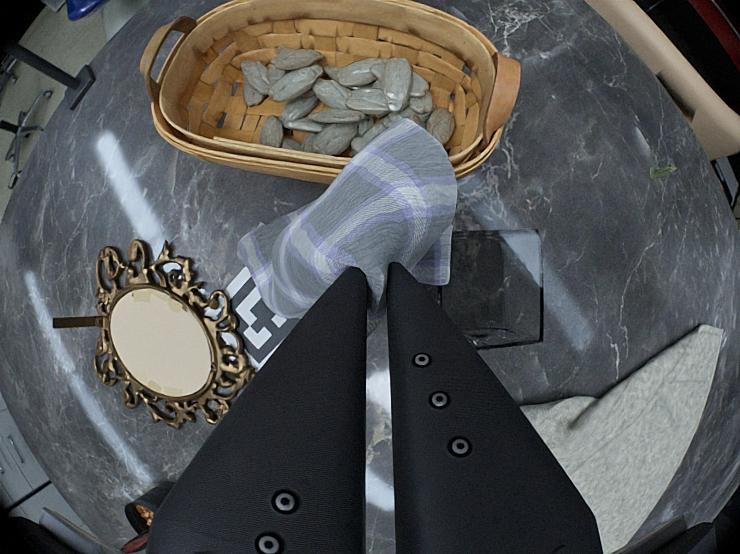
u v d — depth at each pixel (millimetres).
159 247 283
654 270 281
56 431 291
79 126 280
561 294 283
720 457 288
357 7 197
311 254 124
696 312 282
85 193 282
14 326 288
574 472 278
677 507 290
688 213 279
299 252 136
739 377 284
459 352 76
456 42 202
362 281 100
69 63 980
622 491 284
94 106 280
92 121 280
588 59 276
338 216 124
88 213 283
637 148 278
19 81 978
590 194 280
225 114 280
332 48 252
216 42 223
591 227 281
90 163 281
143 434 288
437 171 136
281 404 59
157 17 276
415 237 123
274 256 182
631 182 279
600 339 283
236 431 53
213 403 287
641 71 275
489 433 57
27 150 993
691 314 282
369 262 101
